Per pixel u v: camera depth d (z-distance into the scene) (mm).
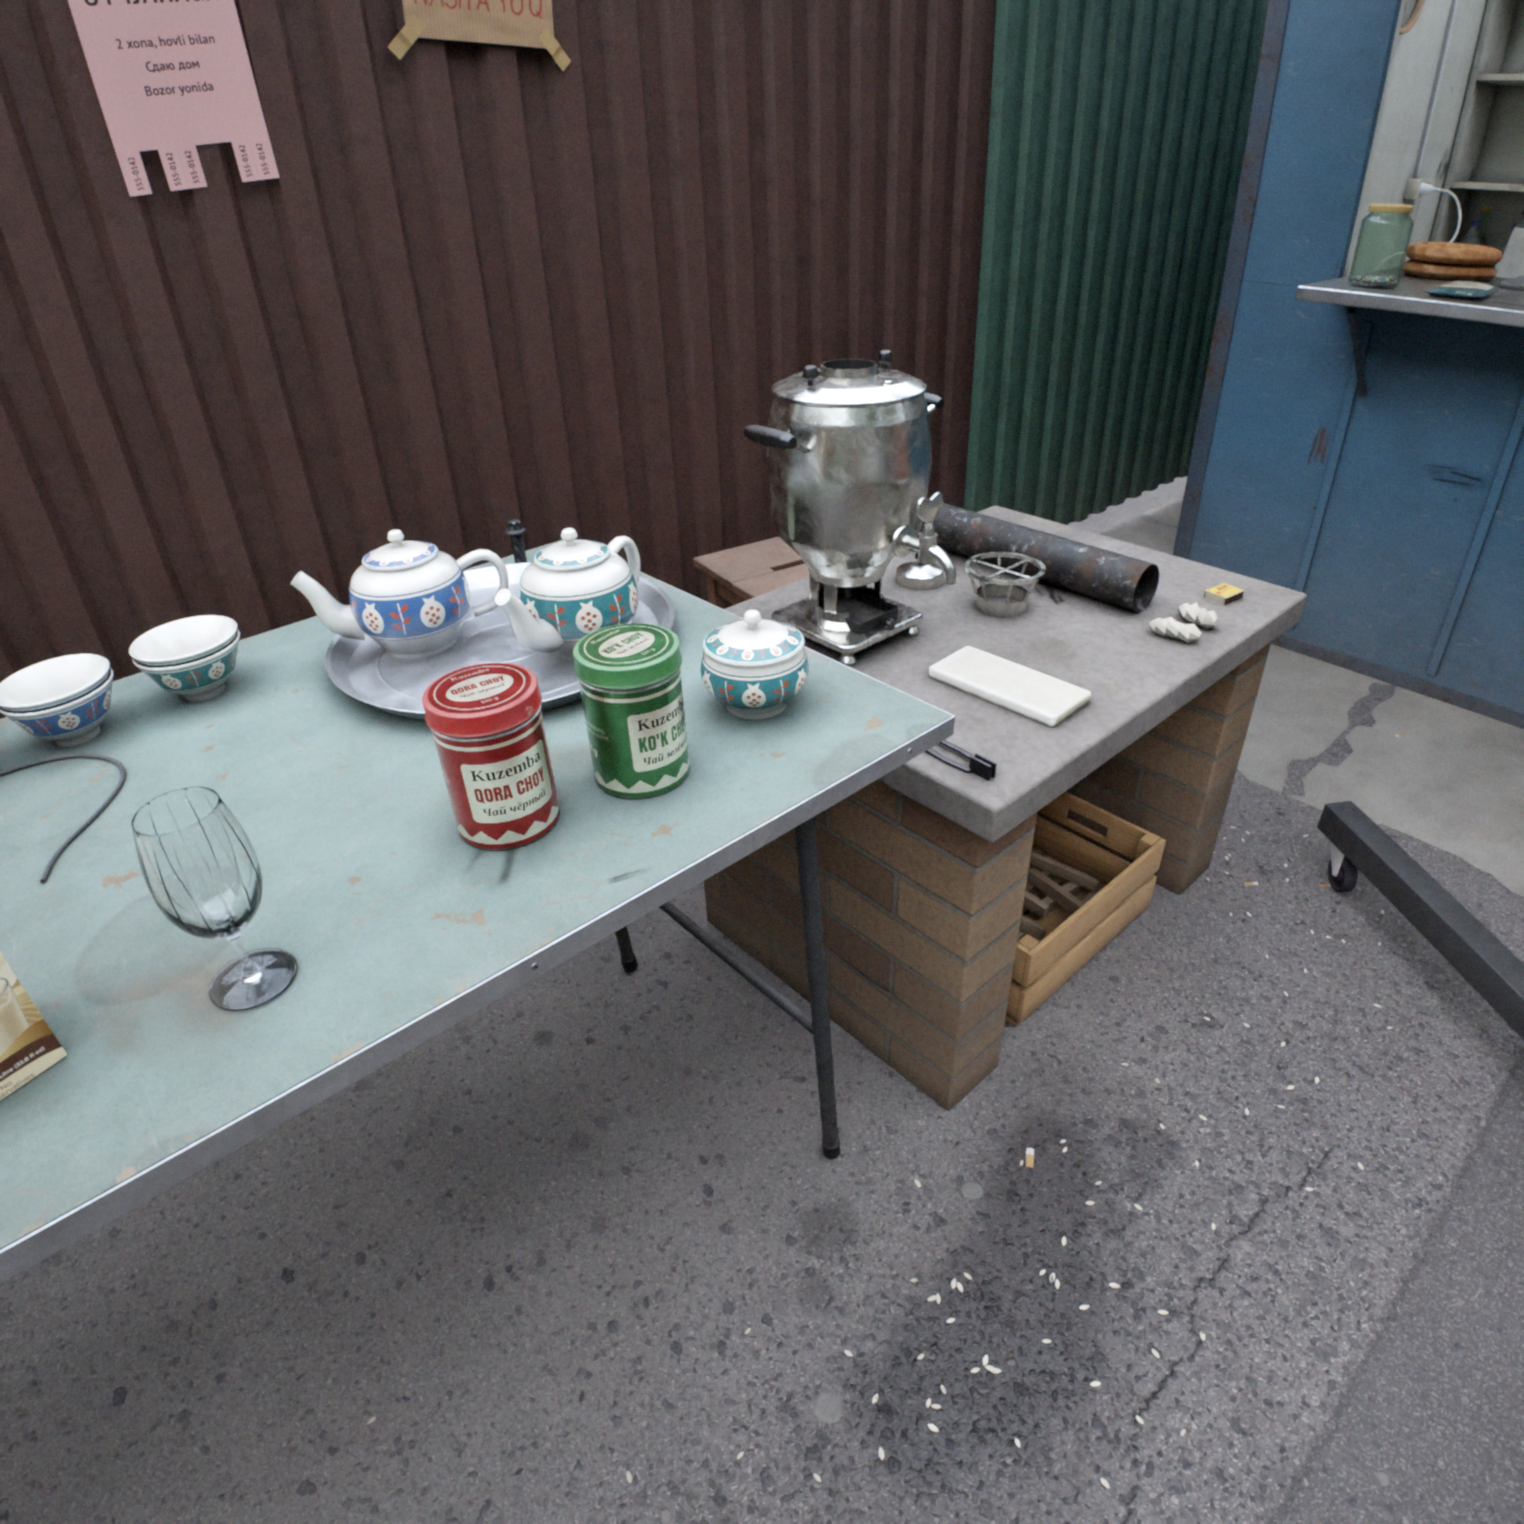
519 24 1465
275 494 1516
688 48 1678
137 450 1369
